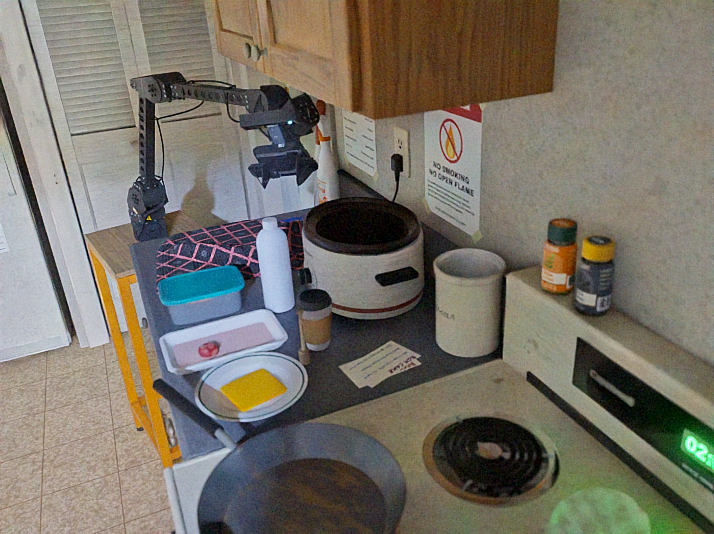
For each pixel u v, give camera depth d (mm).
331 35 860
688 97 733
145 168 1821
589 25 849
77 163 2667
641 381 799
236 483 843
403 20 807
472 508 812
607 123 858
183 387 1088
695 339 801
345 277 1201
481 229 1218
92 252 2016
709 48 695
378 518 788
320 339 1148
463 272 1168
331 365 1121
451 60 856
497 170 1124
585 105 889
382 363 1116
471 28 850
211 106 2804
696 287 782
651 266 842
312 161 1332
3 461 2276
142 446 2306
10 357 2839
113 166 2739
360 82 845
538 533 752
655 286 843
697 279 778
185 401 922
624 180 852
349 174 1806
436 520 798
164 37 2637
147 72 2643
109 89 2618
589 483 839
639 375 803
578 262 977
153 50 2624
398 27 807
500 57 885
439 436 943
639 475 837
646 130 800
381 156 1579
